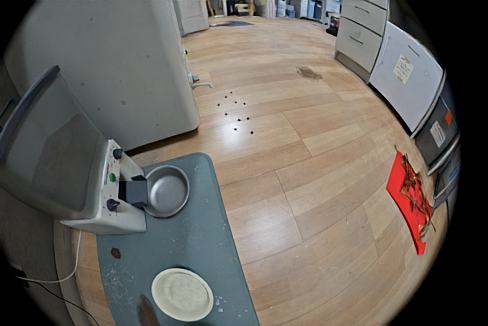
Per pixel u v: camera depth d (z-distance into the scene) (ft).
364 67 1.785
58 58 0.410
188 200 1.149
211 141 1.460
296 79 1.981
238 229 1.001
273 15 5.973
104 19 0.415
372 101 1.654
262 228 0.983
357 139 1.284
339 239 0.810
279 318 0.545
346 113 1.519
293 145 1.340
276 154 1.307
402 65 0.780
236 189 1.174
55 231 0.737
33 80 0.351
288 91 1.809
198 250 0.927
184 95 1.063
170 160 1.367
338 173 1.118
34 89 0.211
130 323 0.488
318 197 1.040
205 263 0.870
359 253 0.678
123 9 0.423
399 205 0.717
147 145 1.527
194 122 1.321
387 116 1.440
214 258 0.887
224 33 3.913
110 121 1.008
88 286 0.641
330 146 1.284
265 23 5.068
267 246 0.904
